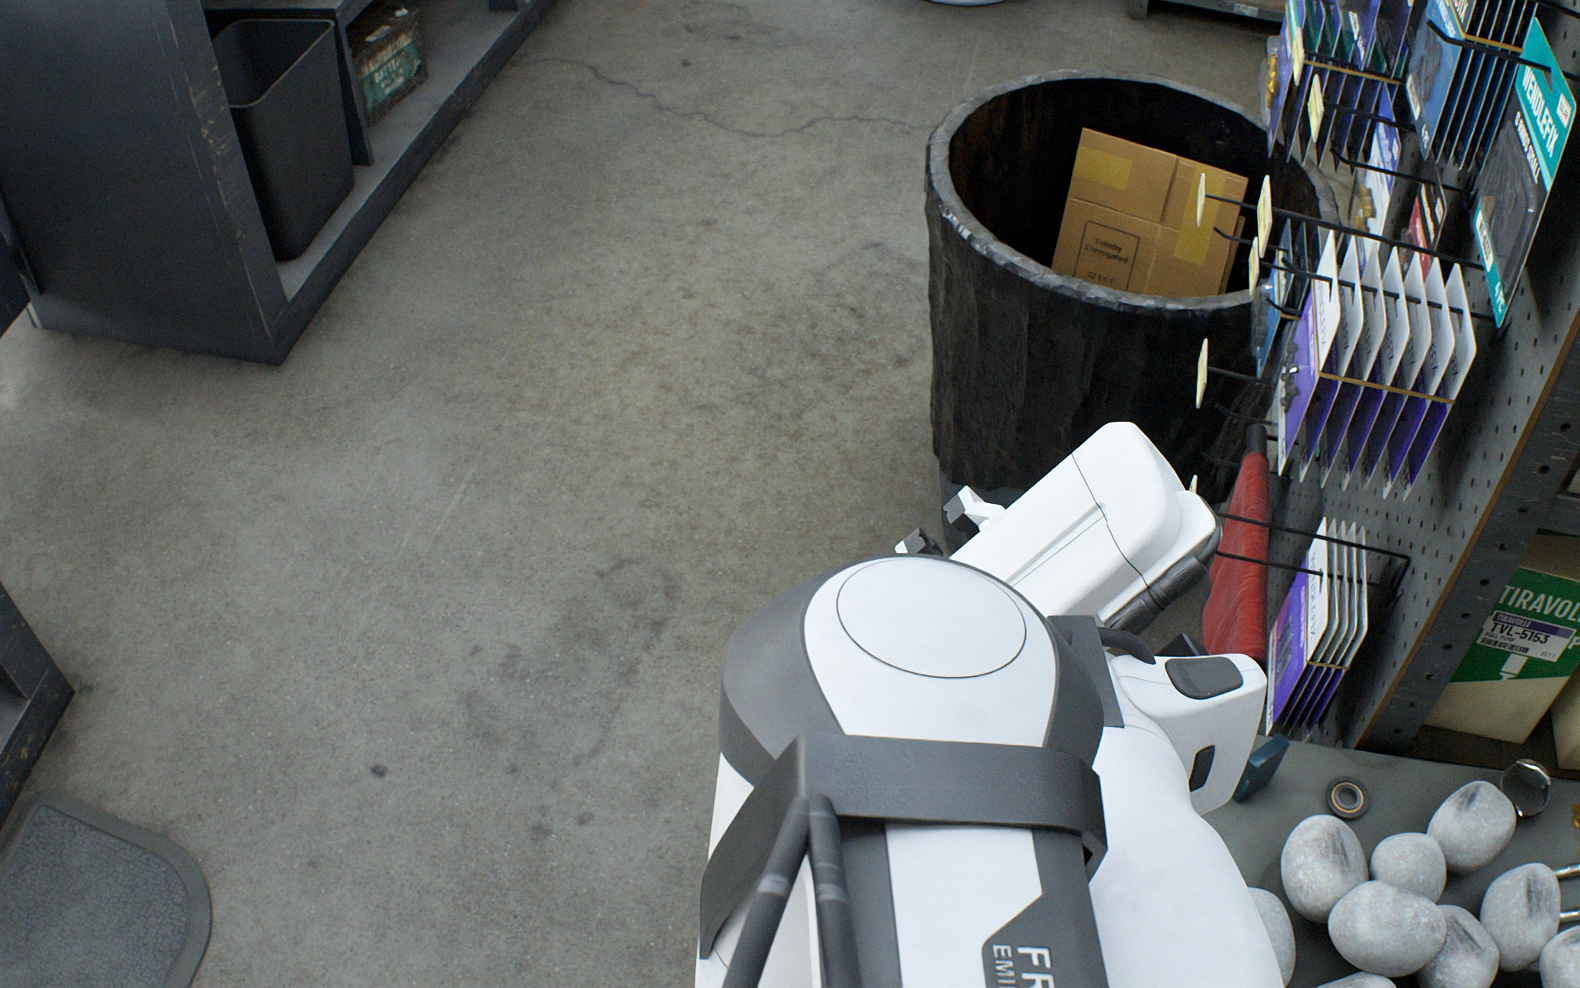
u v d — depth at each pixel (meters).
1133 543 0.495
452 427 2.391
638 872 1.807
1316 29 1.077
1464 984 0.786
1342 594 0.964
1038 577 0.526
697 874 1.805
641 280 2.657
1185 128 1.896
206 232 2.279
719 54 3.263
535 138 3.022
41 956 1.657
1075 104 1.908
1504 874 0.855
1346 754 0.982
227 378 2.497
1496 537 0.798
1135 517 0.501
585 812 1.871
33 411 2.453
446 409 2.422
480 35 3.194
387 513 2.254
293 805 1.868
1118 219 1.960
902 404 2.412
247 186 2.272
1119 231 1.967
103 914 1.714
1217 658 0.486
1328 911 0.846
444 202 2.862
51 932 1.686
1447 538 0.857
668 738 1.955
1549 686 0.937
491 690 2.012
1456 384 0.794
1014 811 0.290
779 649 0.329
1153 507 0.498
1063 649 0.340
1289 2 1.142
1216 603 1.335
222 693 2.001
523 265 2.700
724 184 2.874
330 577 2.160
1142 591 0.497
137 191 2.239
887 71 3.195
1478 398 0.829
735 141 2.988
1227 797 0.504
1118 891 0.375
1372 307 0.814
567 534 2.219
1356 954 0.802
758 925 0.258
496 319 2.588
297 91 2.409
